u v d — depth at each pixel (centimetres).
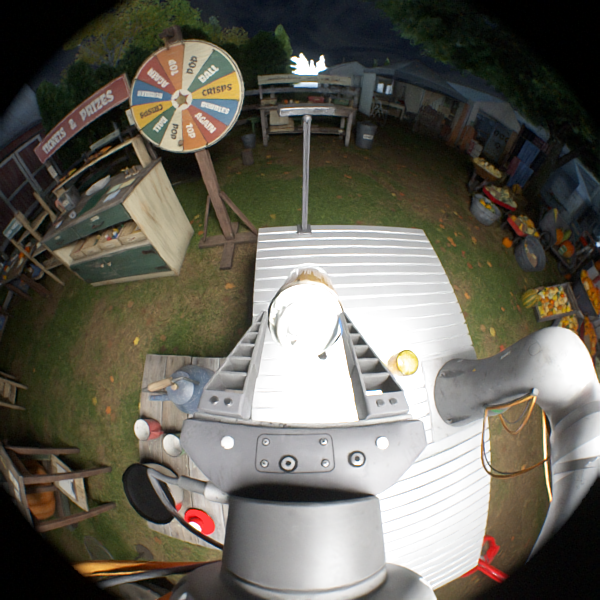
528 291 132.0
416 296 67.5
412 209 207.1
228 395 9.1
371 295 67.9
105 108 53.3
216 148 319.2
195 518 38.0
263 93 371.3
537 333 20.3
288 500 5.0
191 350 128.3
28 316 136.2
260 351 13.2
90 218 83.6
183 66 43.5
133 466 38.6
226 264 160.2
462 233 192.6
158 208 122.5
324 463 6.2
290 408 50.8
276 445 6.9
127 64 175.5
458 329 60.5
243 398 9.1
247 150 245.7
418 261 75.7
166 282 156.9
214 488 5.5
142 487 35.9
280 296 17.0
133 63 184.0
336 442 7.0
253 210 201.0
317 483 5.5
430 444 42.6
